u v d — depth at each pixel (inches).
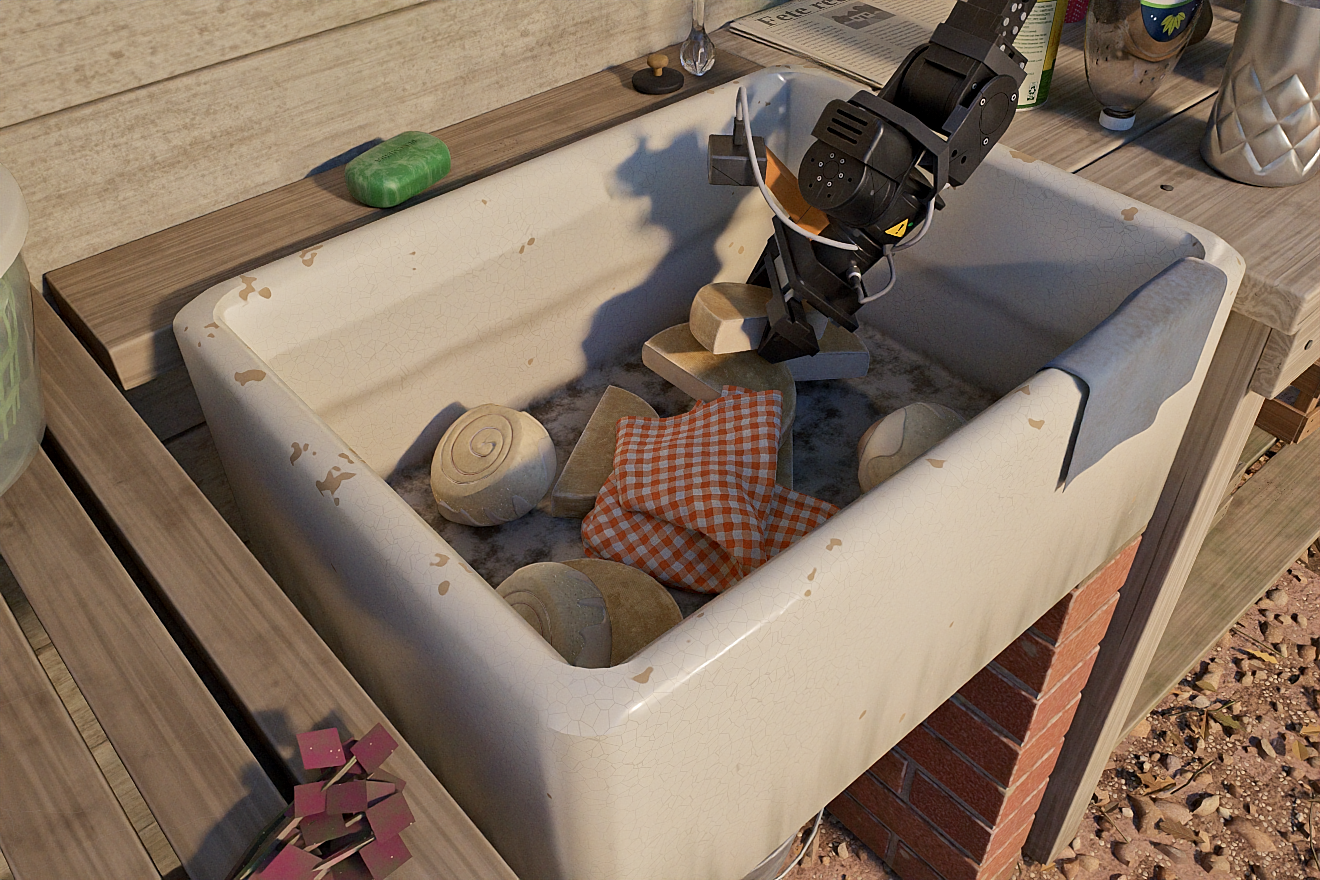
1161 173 35.59
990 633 30.74
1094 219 32.79
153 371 30.33
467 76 38.49
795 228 33.17
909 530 23.50
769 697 22.96
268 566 33.07
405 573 22.29
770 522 32.75
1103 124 38.03
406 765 19.83
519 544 34.23
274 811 19.18
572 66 41.27
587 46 41.27
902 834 51.38
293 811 18.60
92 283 31.61
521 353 37.42
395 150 34.74
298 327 31.08
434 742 26.69
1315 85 32.43
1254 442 64.91
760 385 35.60
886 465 32.12
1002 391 38.55
